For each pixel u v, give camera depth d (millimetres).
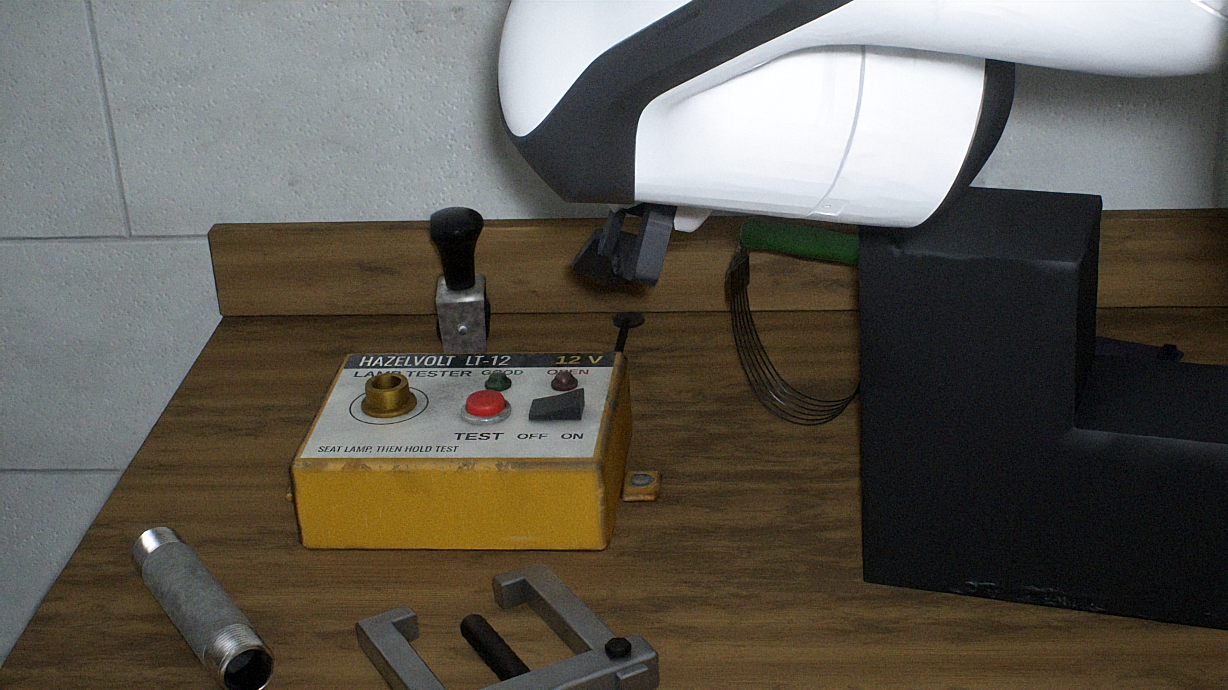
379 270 1508
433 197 1511
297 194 1521
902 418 1105
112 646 1149
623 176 696
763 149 698
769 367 1411
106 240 1555
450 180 1504
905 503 1128
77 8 1474
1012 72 738
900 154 710
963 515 1119
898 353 1088
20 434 1639
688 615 1143
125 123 1510
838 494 1252
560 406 1226
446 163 1498
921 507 1126
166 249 1553
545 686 1048
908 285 1068
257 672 1107
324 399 1275
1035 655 1089
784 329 1464
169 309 1575
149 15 1471
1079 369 1075
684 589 1167
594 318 1499
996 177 1459
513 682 1054
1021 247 1050
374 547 1219
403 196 1513
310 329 1511
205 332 1581
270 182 1519
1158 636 1098
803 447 1307
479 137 1486
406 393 1250
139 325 1584
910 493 1124
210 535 1253
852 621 1128
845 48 697
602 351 1449
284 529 1254
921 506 1126
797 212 731
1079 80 1421
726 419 1347
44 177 1537
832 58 695
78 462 1645
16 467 1654
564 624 1112
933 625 1120
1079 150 1444
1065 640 1100
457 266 1382
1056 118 1435
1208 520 1071
